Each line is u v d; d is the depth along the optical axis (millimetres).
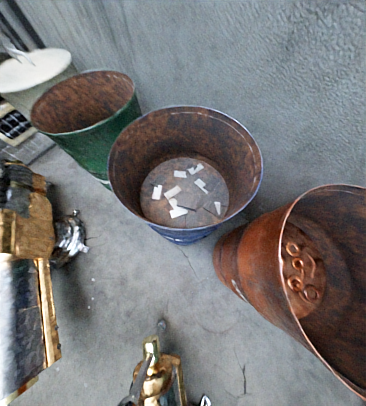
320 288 426
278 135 354
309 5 179
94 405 544
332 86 226
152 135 436
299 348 602
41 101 443
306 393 540
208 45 293
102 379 579
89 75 497
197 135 469
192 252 792
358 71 196
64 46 621
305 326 360
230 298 696
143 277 747
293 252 467
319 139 299
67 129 555
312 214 414
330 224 396
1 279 419
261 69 271
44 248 595
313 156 336
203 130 441
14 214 514
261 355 599
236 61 286
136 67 467
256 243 325
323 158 323
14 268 455
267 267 259
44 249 592
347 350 261
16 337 366
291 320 208
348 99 225
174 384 378
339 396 531
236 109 373
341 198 309
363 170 286
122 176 373
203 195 517
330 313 365
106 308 691
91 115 621
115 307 693
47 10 500
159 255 791
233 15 233
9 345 349
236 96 345
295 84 255
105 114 649
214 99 390
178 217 493
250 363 589
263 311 319
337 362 229
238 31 246
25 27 637
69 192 968
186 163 583
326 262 448
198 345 623
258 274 292
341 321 333
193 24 279
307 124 293
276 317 258
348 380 171
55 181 1010
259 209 680
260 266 285
